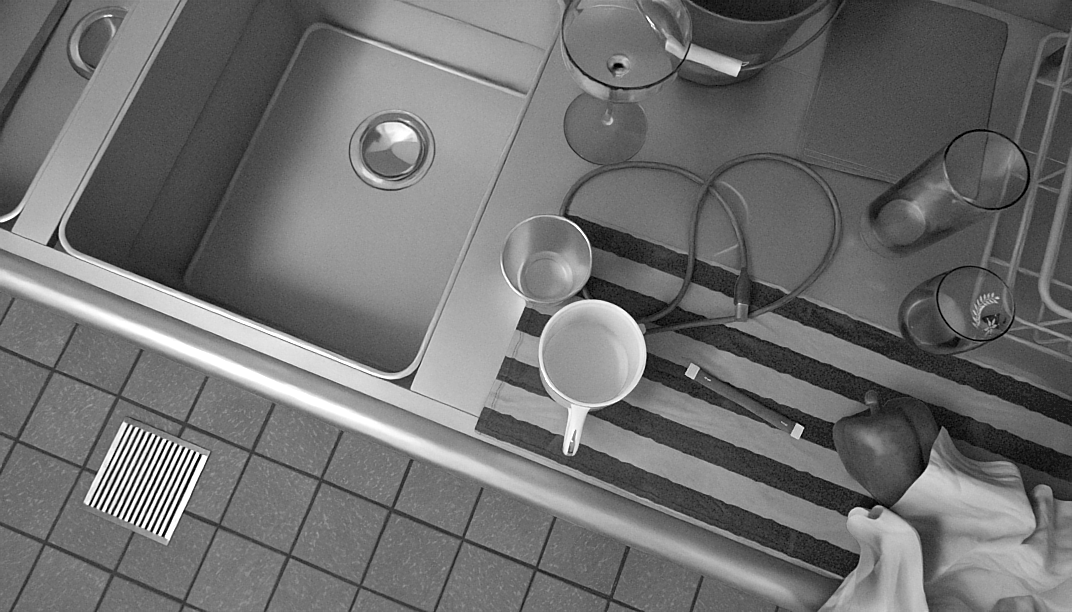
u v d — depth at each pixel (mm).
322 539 1494
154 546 1492
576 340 650
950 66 707
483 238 680
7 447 1535
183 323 660
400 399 649
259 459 1528
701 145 699
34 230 684
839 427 607
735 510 627
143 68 719
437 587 1474
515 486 623
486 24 835
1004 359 655
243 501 1510
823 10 728
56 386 1561
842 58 709
